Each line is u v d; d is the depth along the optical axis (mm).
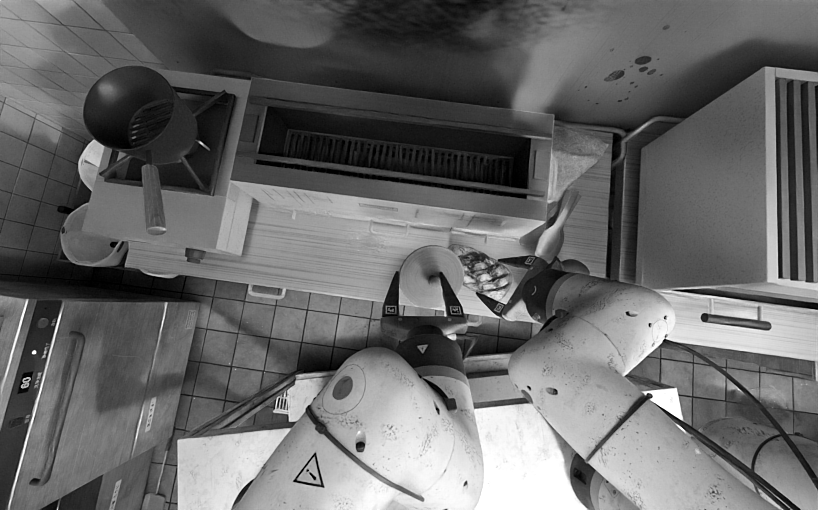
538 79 767
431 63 762
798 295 592
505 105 876
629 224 871
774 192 540
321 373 1459
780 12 544
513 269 855
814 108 560
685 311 840
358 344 1612
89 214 737
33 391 894
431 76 805
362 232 869
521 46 681
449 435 311
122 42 840
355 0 628
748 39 599
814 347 828
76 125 1395
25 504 912
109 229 733
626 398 365
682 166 723
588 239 866
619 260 861
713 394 1579
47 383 928
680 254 696
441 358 431
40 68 1007
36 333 883
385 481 254
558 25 622
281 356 1605
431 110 700
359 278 853
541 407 413
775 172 545
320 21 687
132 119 730
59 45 886
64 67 985
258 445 761
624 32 618
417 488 293
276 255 861
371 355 292
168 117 729
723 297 755
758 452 507
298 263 858
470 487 338
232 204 767
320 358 1604
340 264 858
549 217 859
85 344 1024
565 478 751
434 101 703
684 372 1592
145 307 1241
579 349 409
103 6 732
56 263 1481
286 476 248
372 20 668
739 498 301
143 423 1309
